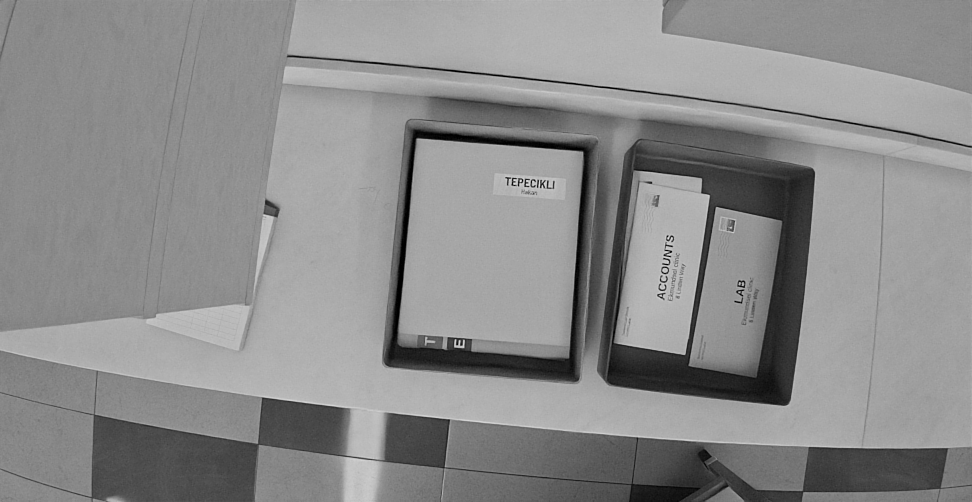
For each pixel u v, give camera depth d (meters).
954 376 0.712
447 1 0.489
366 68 0.657
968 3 0.223
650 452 1.587
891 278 0.720
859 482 1.586
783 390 0.665
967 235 0.725
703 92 0.642
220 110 0.296
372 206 0.717
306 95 0.725
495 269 0.683
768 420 0.706
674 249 0.710
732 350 0.705
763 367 0.707
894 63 0.307
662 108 0.670
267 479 1.568
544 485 1.577
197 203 0.283
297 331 0.706
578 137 0.675
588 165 0.709
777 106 0.652
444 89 0.687
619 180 0.723
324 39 0.602
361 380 0.703
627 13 0.474
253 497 1.564
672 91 0.652
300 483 1.568
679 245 0.710
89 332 0.702
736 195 0.721
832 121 0.660
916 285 0.720
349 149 0.721
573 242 0.686
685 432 0.704
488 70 0.651
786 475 1.586
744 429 0.705
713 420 0.705
